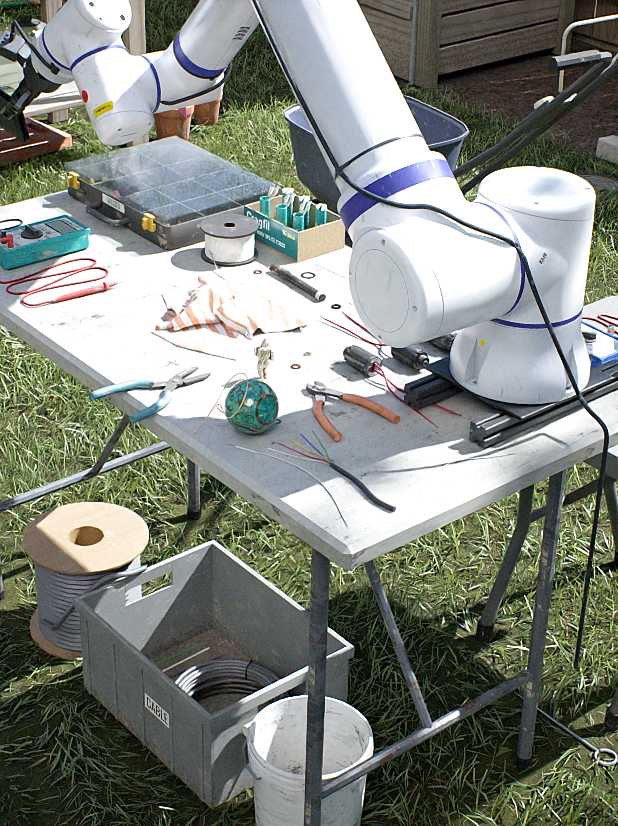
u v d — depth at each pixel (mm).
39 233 2619
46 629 2891
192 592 2871
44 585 2839
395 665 2873
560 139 5398
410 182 1980
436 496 2008
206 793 2532
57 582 2812
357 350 2292
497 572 3074
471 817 2538
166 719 2564
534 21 6105
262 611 2783
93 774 2591
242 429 2106
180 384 2240
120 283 2546
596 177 5080
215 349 2341
